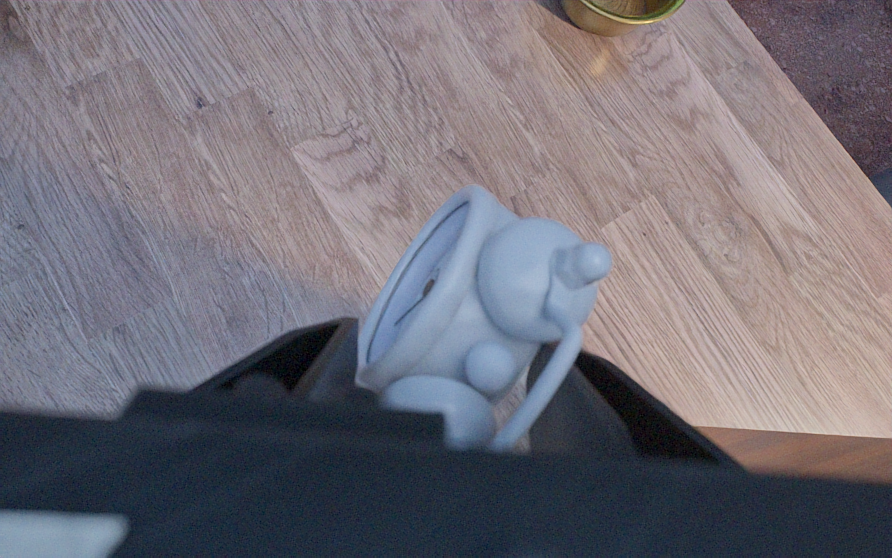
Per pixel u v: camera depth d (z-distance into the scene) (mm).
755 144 421
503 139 385
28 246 314
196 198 337
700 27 443
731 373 366
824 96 1523
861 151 1492
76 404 296
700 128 416
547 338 83
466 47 400
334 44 382
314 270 338
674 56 430
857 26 1617
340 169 358
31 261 312
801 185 417
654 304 370
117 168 334
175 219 332
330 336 89
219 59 365
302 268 337
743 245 394
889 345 393
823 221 412
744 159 415
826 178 423
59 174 327
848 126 1508
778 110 433
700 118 418
